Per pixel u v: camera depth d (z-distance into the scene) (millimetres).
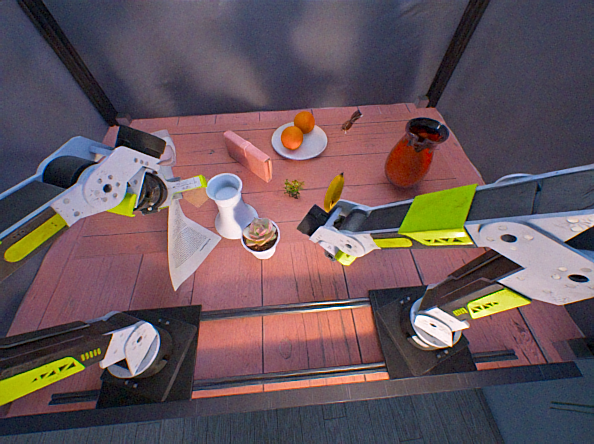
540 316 599
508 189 250
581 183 204
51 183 285
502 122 742
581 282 221
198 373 542
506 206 237
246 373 541
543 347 563
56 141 759
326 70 927
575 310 586
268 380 517
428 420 1126
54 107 756
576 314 584
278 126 990
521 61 674
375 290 610
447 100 976
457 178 837
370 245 378
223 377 521
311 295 631
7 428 497
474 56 830
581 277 224
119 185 318
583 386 761
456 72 911
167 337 524
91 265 680
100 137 948
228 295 633
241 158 844
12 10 654
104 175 295
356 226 394
